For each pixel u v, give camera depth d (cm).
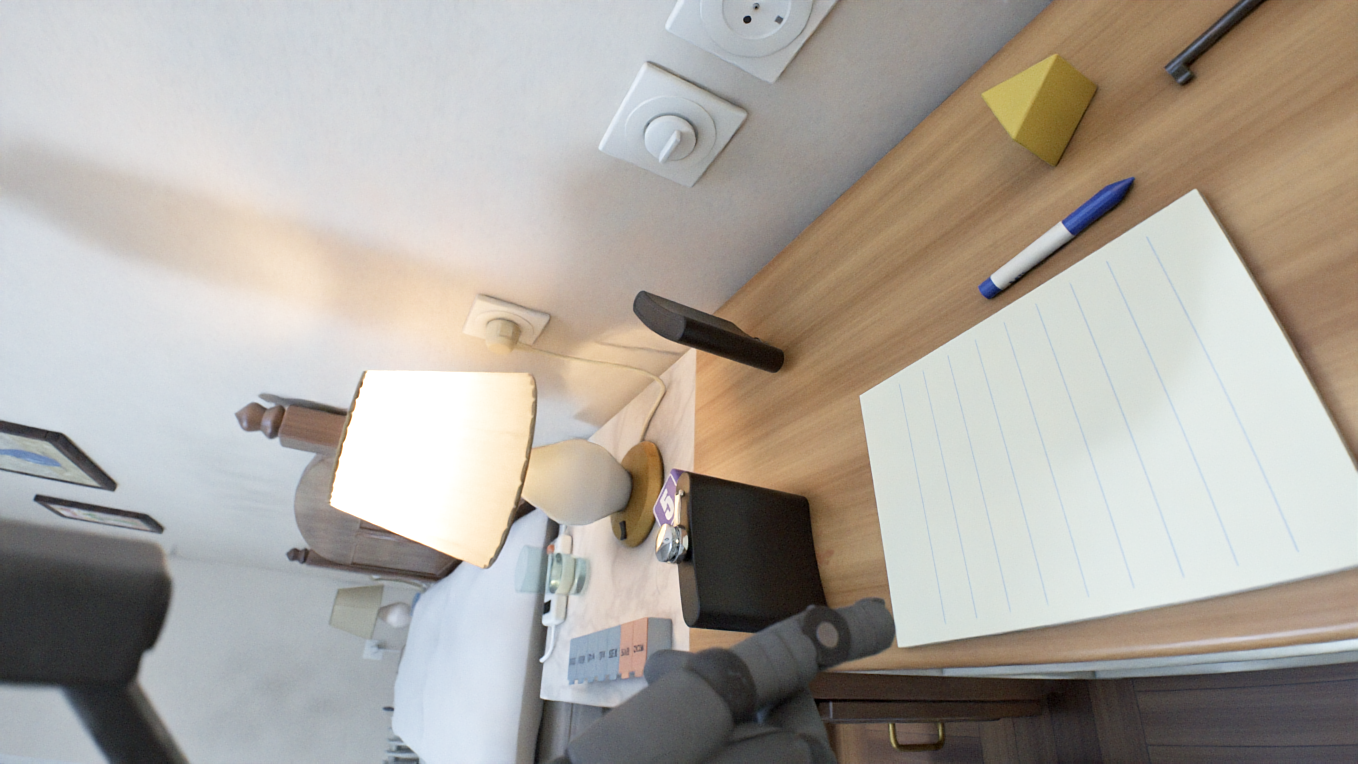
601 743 13.2
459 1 36.1
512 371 79.3
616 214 52.4
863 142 44.3
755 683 15.4
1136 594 21.3
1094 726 72.4
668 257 57.2
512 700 88.8
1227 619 19.0
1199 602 19.9
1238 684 60.4
